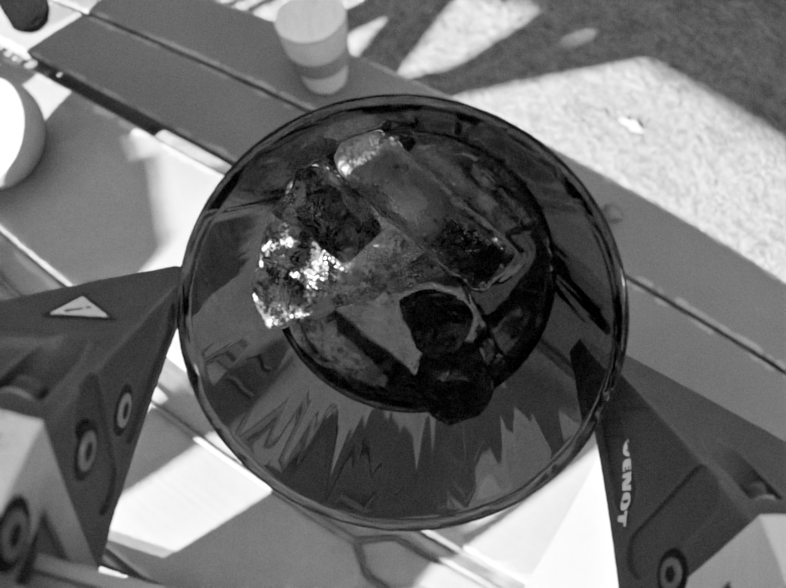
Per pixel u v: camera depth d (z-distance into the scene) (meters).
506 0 1.391
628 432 0.103
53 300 0.087
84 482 0.070
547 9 1.376
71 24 0.914
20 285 0.433
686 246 0.718
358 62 0.833
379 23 1.390
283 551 0.363
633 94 1.287
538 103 1.292
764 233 1.165
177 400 0.398
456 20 1.378
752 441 0.090
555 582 0.342
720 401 0.656
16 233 0.448
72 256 0.437
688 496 0.082
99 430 0.076
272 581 0.357
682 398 0.104
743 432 0.093
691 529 0.079
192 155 1.311
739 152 1.227
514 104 1.294
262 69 0.842
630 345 0.685
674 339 0.683
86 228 0.444
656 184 1.215
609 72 1.308
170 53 0.867
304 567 0.359
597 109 1.279
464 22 1.375
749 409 0.649
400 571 0.355
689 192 1.205
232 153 0.800
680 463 0.085
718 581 0.068
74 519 0.067
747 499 0.071
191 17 0.888
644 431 0.098
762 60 1.303
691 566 0.075
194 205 0.442
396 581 0.353
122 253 0.434
